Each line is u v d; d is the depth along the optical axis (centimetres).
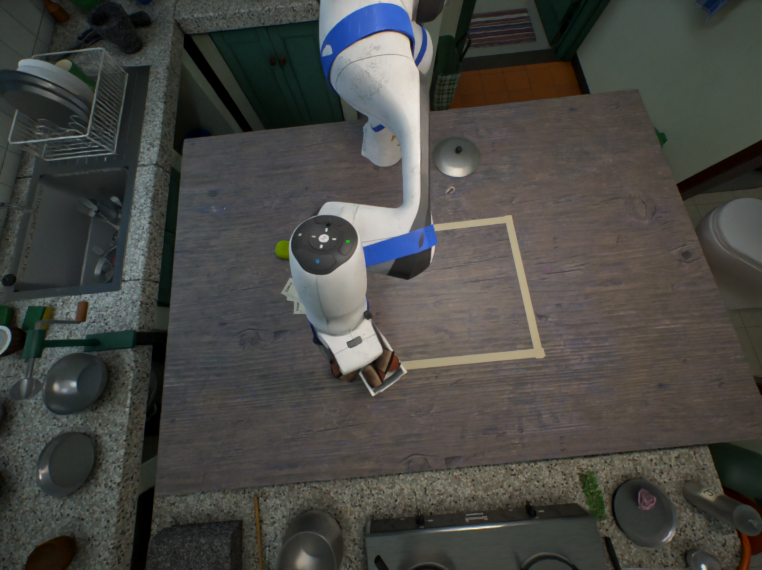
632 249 84.8
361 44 25.8
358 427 75.9
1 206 77.5
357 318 32.4
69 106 88.3
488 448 73.5
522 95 202.3
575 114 97.0
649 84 152.7
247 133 100.2
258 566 79.0
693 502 76.9
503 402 76.0
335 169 95.4
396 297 84.0
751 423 72.6
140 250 90.6
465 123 97.8
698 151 133.0
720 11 120.0
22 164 100.4
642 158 92.0
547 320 80.8
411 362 79.4
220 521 81.9
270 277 87.0
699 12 127.4
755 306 146.4
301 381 79.3
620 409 74.6
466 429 74.8
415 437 74.8
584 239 86.2
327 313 27.9
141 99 105.1
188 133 159.8
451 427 75.1
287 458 74.7
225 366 81.1
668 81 143.1
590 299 81.8
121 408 79.1
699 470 80.5
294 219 91.5
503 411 75.5
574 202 89.2
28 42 106.7
